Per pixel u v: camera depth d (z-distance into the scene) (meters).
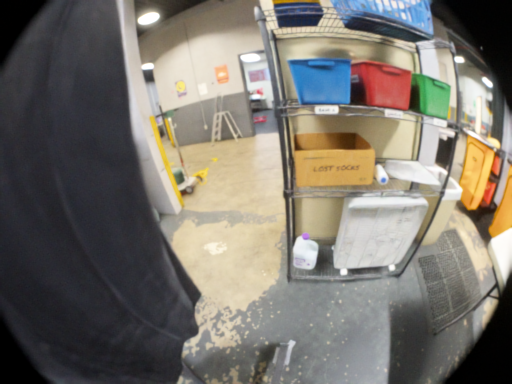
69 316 0.078
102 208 0.141
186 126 4.819
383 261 0.881
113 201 0.155
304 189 1.149
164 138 7.532
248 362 0.705
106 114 0.136
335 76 0.474
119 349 0.122
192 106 4.436
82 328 0.086
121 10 0.788
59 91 0.075
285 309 0.988
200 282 1.279
